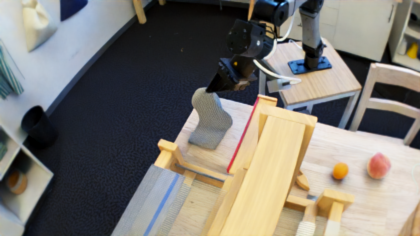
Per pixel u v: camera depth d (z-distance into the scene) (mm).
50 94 2008
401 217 548
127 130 1838
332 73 1001
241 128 832
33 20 1488
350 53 2064
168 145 653
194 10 2836
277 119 384
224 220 449
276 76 566
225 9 2776
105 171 1632
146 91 2071
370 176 657
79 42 2184
